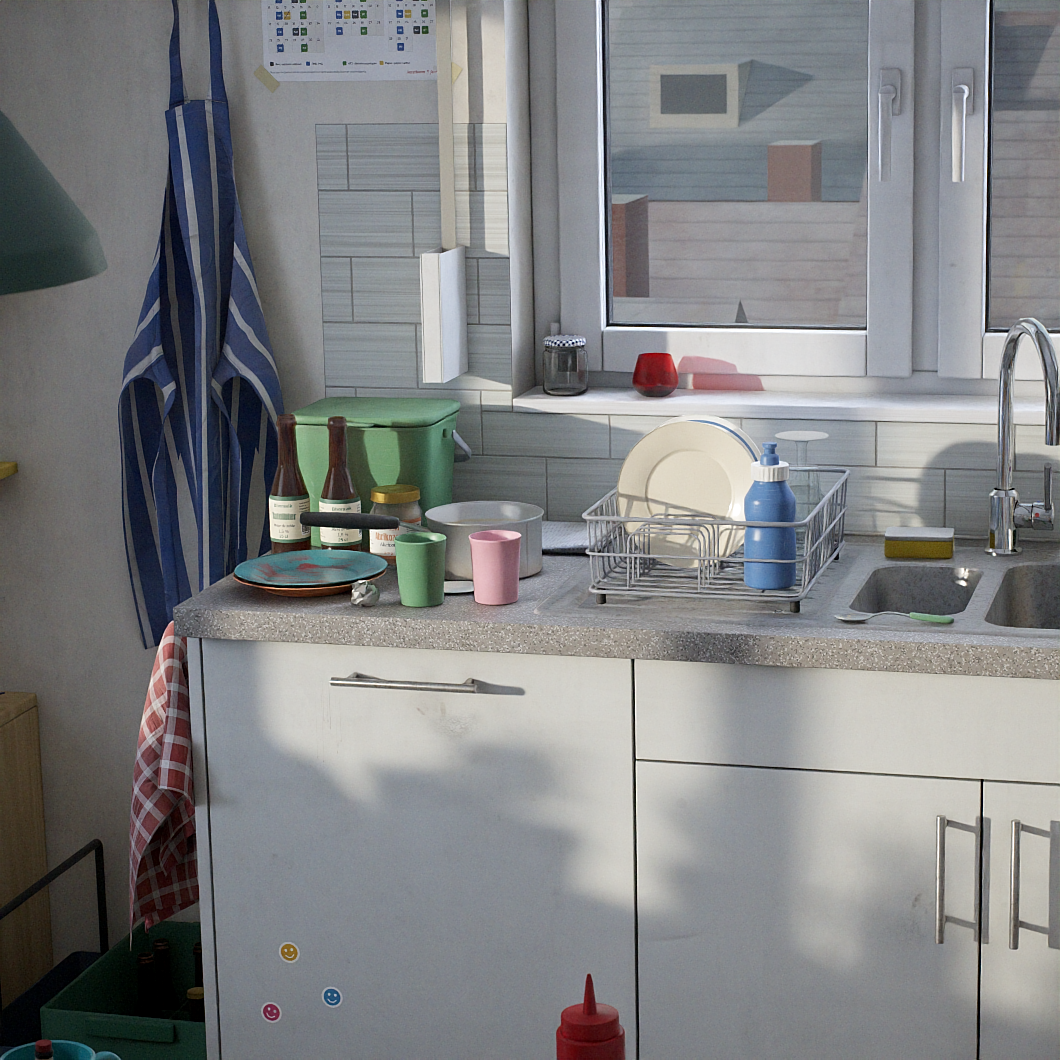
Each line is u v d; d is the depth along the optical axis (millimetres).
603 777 3545
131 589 4318
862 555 3834
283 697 3643
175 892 3848
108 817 4414
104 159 4180
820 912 3503
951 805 3427
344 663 3609
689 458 3689
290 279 4139
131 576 4266
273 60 4073
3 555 4366
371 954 3687
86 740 4395
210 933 3747
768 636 3404
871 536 3969
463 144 4021
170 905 3854
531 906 3610
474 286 4062
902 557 3811
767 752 3478
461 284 4043
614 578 3650
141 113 4148
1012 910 3389
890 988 3499
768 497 3520
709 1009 3572
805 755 3465
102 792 4407
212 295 4102
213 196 4095
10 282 1451
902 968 3489
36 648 4385
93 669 4365
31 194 1498
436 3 3958
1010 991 3457
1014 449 3898
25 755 4365
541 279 4158
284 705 3645
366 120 4055
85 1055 2311
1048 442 3591
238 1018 3762
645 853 3551
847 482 3972
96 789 4409
